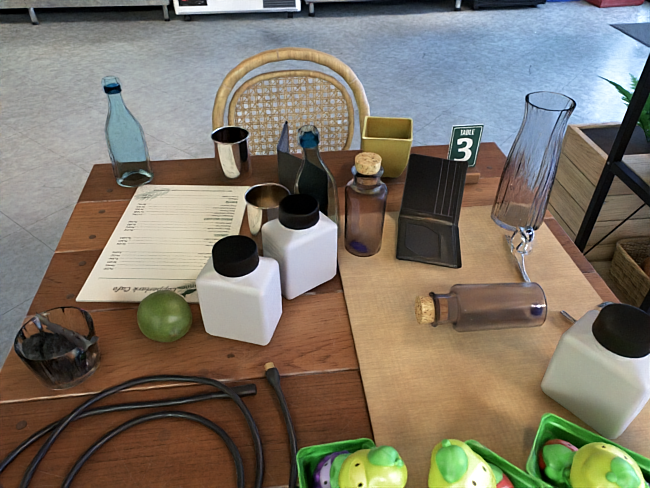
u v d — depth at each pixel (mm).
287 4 4145
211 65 3456
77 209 884
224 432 554
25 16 4286
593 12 4366
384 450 427
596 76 3292
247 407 585
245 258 583
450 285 732
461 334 662
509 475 479
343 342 658
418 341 653
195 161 1009
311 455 498
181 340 661
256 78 1182
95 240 819
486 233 824
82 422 572
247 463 535
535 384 604
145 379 607
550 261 772
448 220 835
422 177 846
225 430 563
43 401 593
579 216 1658
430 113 2889
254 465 533
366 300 709
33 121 2809
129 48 3707
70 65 3447
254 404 588
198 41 3828
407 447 543
